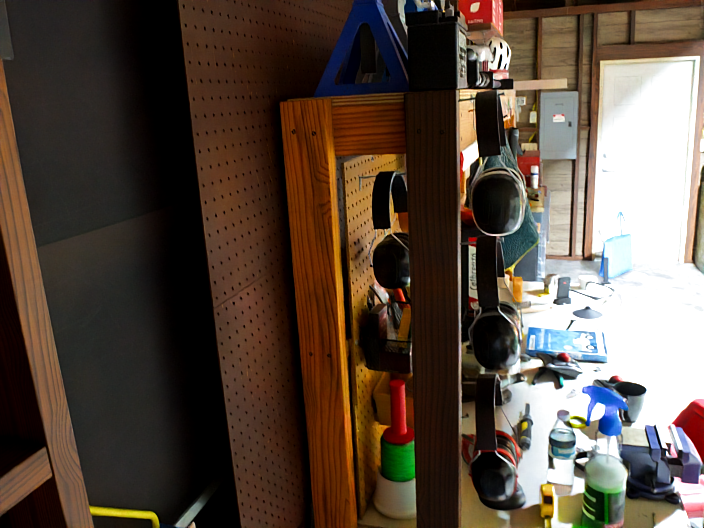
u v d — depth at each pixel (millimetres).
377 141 1071
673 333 4397
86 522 676
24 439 629
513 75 6227
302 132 1071
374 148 1077
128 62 855
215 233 922
